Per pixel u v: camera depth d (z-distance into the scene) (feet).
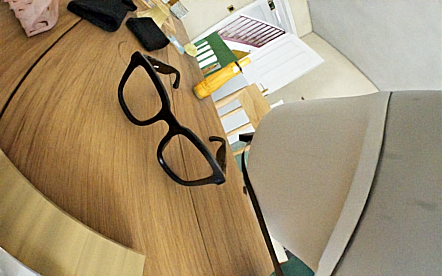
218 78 1.046
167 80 0.835
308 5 5.465
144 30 0.763
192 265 0.356
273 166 0.173
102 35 0.479
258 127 0.227
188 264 0.349
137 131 0.468
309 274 0.288
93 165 0.286
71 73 0.305
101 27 0.473
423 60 1.580
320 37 6.570
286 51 6.841
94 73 0.388
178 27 2.000
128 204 0.318
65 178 0.213
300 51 6.423
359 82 4.986
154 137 0.528
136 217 0.316
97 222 0.229
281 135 0.174
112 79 0.456
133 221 0.303
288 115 0.181
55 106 0.241
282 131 0.175
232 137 2.857
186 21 5.389
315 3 4.878
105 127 0.362
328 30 5.528
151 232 0.326
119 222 0.272
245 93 1.634
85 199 0.232
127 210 0.307
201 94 1.103
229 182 0.867
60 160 0.217
